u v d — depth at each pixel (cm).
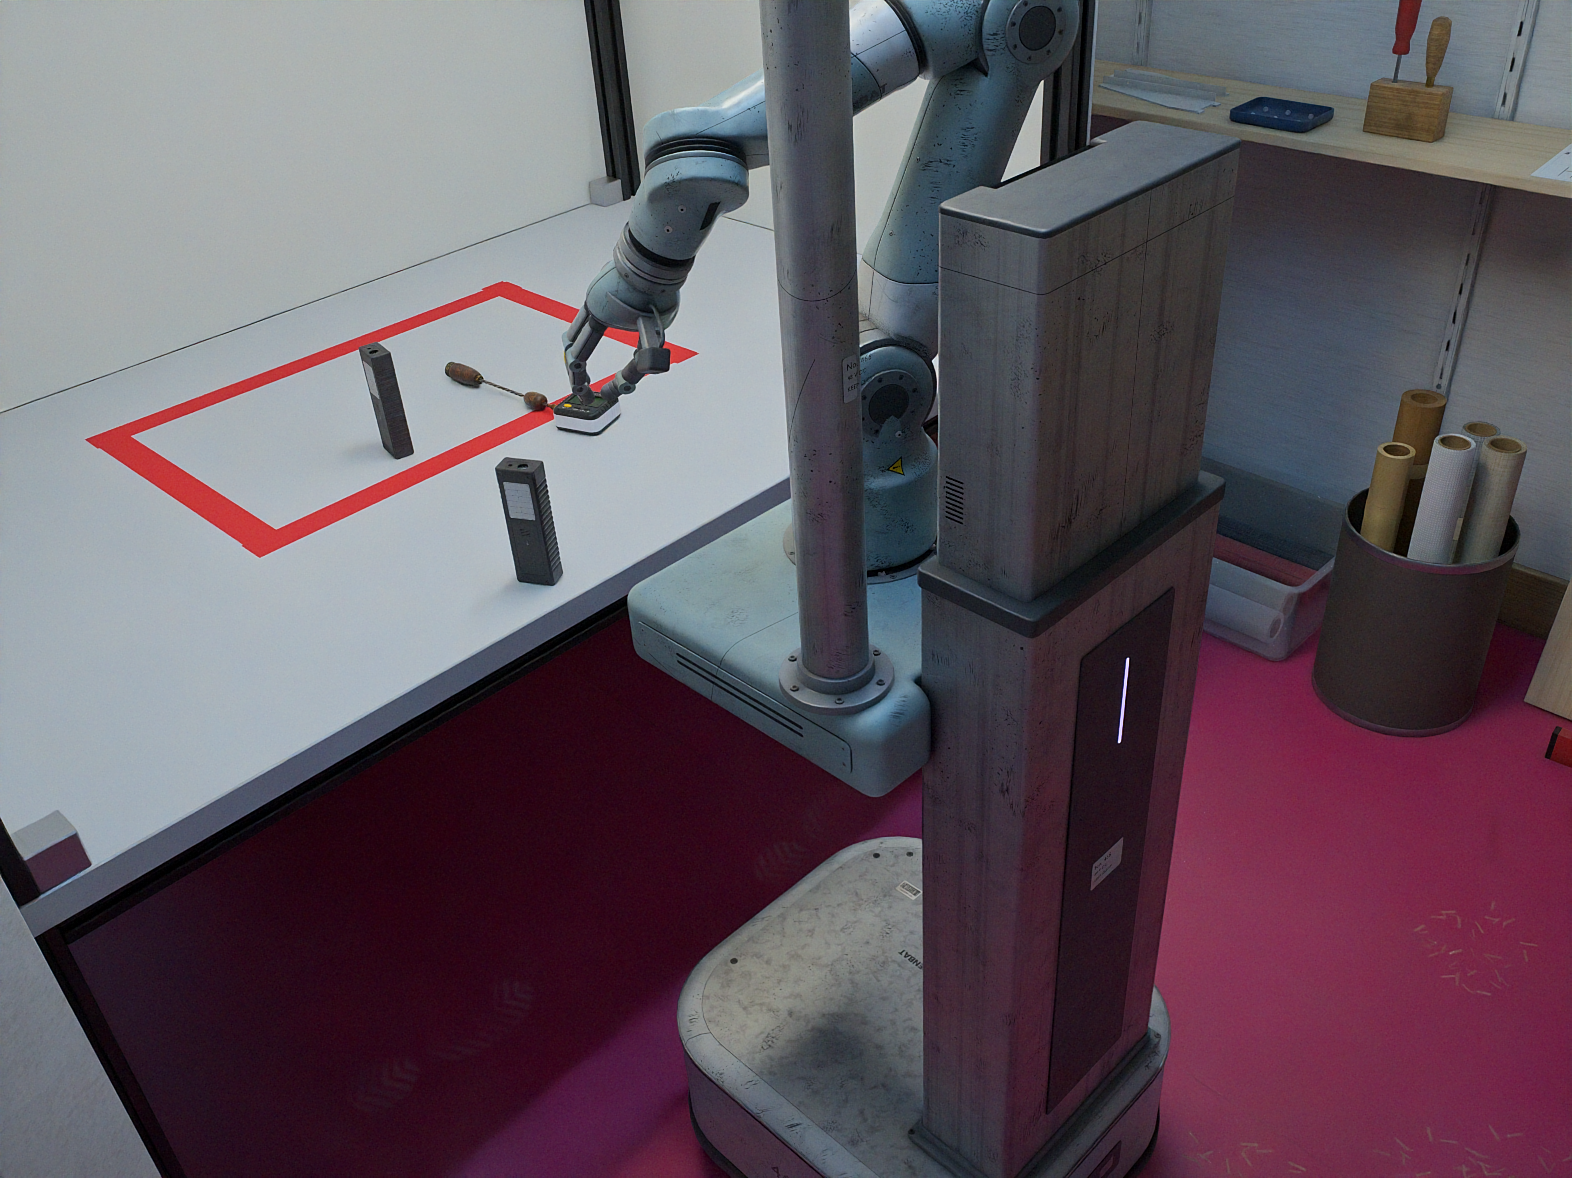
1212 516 108.6
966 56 99.7
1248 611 241.1
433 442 156.9
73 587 135.4
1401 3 195.3
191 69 172.4
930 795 111.4
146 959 196.7
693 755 226.7
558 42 209.8
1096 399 91.8
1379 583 208.8
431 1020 184.7
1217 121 214.8
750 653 110.3
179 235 178.7
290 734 114.2
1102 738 108.6
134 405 170.1
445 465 152.1
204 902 205.4
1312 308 244.7
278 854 213.0
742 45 196.6
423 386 169.7
